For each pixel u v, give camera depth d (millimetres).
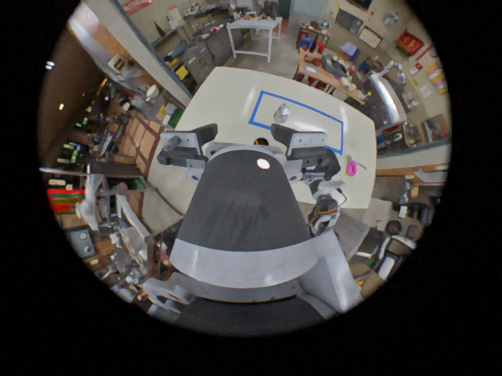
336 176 394
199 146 86
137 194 762
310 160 74
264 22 1152
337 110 524
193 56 1116
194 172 57
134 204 576
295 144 79
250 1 1344
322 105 552
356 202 288
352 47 1064
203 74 1500
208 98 674
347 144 439
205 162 72
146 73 615
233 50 1836
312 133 78
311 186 236
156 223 583
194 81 1442
